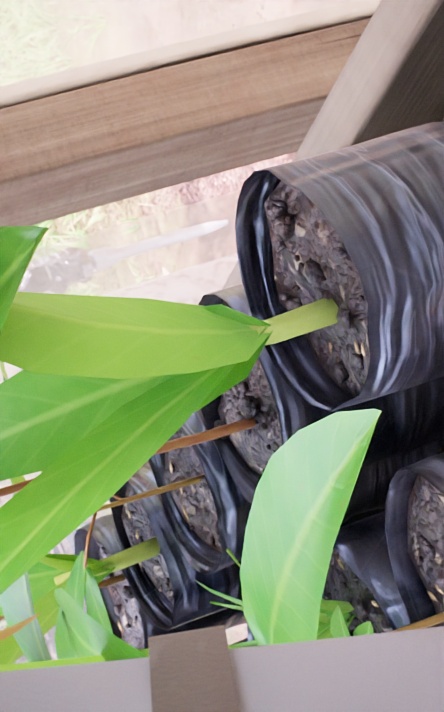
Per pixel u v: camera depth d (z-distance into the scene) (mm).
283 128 962
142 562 647
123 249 2273
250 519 333
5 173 873
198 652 114
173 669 112
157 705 106
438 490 395
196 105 921
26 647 499
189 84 926
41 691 113
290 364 443
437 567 410
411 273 389
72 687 113
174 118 914
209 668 111
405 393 469
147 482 609
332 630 430
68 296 385
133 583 654
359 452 285
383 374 402
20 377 423
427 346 401
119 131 902
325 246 409
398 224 390
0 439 429
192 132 915
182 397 403
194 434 479
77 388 418
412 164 403
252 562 338
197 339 394
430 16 513
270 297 449
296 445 303
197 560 569
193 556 572
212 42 945
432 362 406
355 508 556
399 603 436
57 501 398
